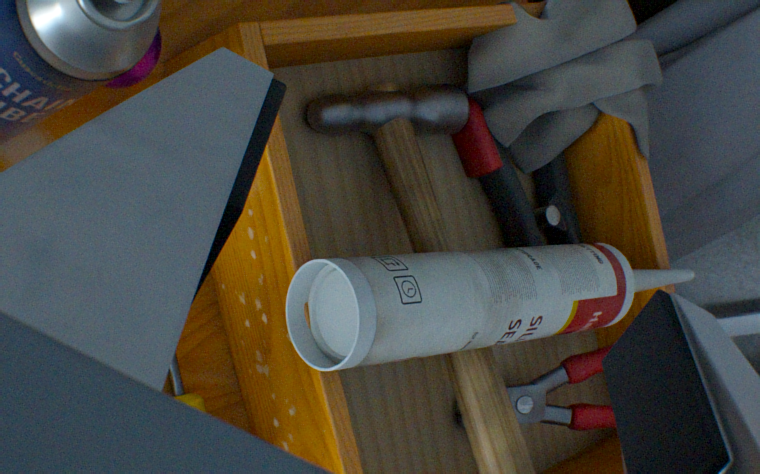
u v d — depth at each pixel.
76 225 0.063
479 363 0.562
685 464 0.102
